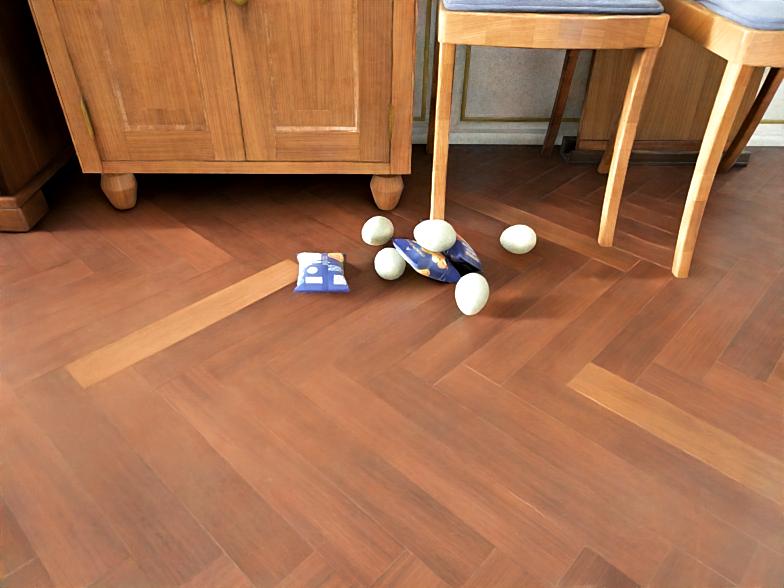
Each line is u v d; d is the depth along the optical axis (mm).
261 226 1266
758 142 1708
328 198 1383
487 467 757
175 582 626
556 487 734
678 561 656
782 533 687
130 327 976
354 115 1189
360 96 1159
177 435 790
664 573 644
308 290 1021
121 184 1272
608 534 682
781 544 676
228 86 1140
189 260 1150
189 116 1178
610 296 1076
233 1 1028
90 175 1464
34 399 839
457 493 724
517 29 979
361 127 1197
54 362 903
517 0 979
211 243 1204
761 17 899
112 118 1170
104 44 1090
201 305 1030
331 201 1371
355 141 1215
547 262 1168
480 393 866
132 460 755
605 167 1510
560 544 671
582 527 689
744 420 832
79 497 709
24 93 1220
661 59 1453
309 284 1025
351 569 642
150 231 1240
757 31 899
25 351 923
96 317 997
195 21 1069
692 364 927
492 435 801
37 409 824
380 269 1076
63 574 631
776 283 1121
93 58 1102
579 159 1559
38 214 1256
